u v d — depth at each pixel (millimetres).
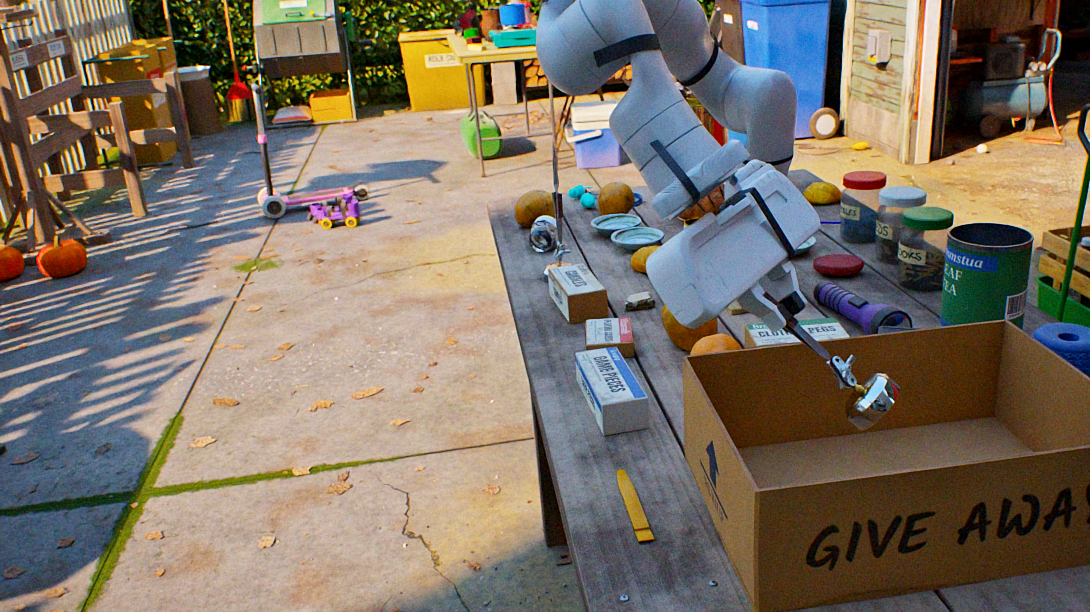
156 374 3236
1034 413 979
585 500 953
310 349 3366
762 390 1002
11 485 2594
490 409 2867
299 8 7259
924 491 762
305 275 4120
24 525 2405
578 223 1855
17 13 4272
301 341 3438
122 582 2169
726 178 862
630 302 1411
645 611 795
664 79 814
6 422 2953
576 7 813
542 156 6068
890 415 1039
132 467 2657
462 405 2902
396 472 2559
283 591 2115
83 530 2374
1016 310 1232
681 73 1249
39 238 4679
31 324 3744
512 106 7866
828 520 758
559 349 1299
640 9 811
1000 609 776
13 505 2497
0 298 4057
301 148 6680
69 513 2450
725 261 798
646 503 942
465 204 5077
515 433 2721
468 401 2924
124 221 5115
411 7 8150
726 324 1356
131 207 5390
